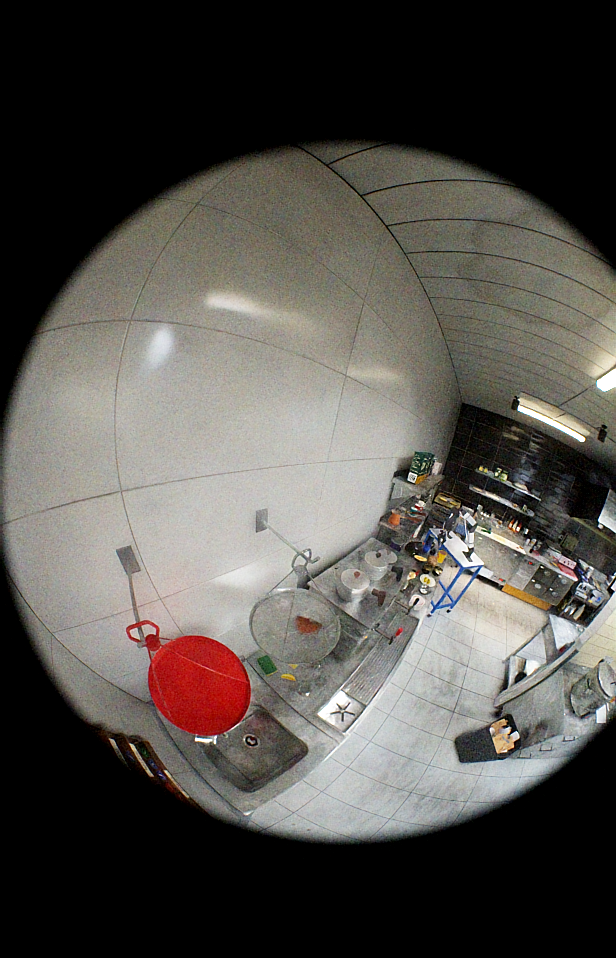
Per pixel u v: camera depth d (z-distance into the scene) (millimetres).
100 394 118
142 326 126
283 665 694
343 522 951
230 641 567
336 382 559
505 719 454
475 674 1232
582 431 1202
